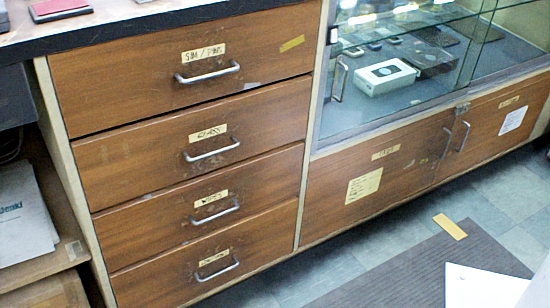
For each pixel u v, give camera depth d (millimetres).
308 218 1394
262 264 1402
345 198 1441
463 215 1750
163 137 930
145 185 978
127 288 1136
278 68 987
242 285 1471
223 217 1175
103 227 983
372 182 1472
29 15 740
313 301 1440
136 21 757
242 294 1447
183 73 870
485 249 1630
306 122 1135
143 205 1007
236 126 1019
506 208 1790
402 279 1518
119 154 898
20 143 1259
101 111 825
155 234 1079
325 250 1591
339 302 1441
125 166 922
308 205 1353
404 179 1574
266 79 987
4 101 723
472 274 1531
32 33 695
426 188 1703
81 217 935
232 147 1000
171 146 954
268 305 1424
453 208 1774
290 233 1386
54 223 1077
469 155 1738
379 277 1519
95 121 830
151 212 1032
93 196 923
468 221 1725
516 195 1847
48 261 999
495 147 1824
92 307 1276
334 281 1501
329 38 1008
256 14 881
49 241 1013
